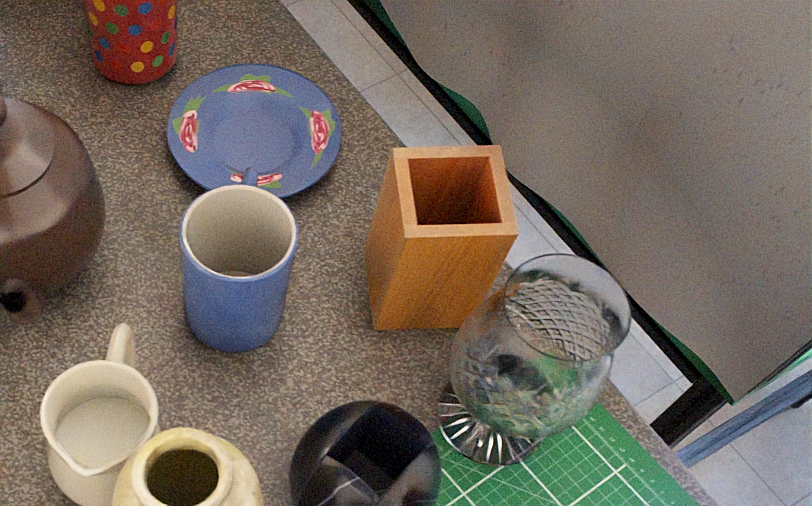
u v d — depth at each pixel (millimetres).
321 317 673
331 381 653
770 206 654
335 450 563
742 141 642
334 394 649
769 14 581
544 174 835
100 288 682
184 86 757
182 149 710
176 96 753
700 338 778
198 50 773
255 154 723
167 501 582
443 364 659
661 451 634
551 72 761
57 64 766
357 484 536
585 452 629
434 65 898
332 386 652
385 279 626
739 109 632
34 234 585
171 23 719
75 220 601
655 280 780
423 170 602
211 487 573
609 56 710
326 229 703
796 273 669
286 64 767
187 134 717
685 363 838
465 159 593
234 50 773
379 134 739
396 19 929
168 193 716
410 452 569
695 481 626
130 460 511
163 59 741
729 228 691
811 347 734
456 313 652
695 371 835
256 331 635
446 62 885
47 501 618
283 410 644
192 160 707
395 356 661
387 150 733
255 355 661
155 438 489
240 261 671
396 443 574
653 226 752
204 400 647
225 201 609
